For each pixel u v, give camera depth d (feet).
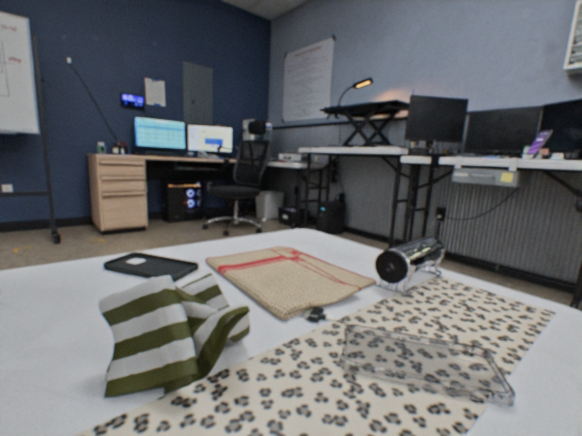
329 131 11.959
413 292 1.522
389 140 10.009
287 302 1.264
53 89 9.587
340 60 11.332
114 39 10.403
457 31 8.228
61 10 9.386
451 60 8.406
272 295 1.328
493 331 1.190
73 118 10.043
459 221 8.540
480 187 8.080
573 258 6.759
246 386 0.841
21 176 9.444
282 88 14.008
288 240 2.404
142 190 9.963
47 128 9.655
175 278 1.504
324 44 11.845
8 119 7.932
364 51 10.509
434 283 1.653
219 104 13.276
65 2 9.415
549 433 0.739
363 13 10.411
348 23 10.918
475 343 1.102
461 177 6.516
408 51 9.317
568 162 5.185
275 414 0.753
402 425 0.739
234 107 13.766
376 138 10.377
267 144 11.101
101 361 0.917
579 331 1.227
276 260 1.813
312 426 0.724
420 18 8.954
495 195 7.819
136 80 11.048
